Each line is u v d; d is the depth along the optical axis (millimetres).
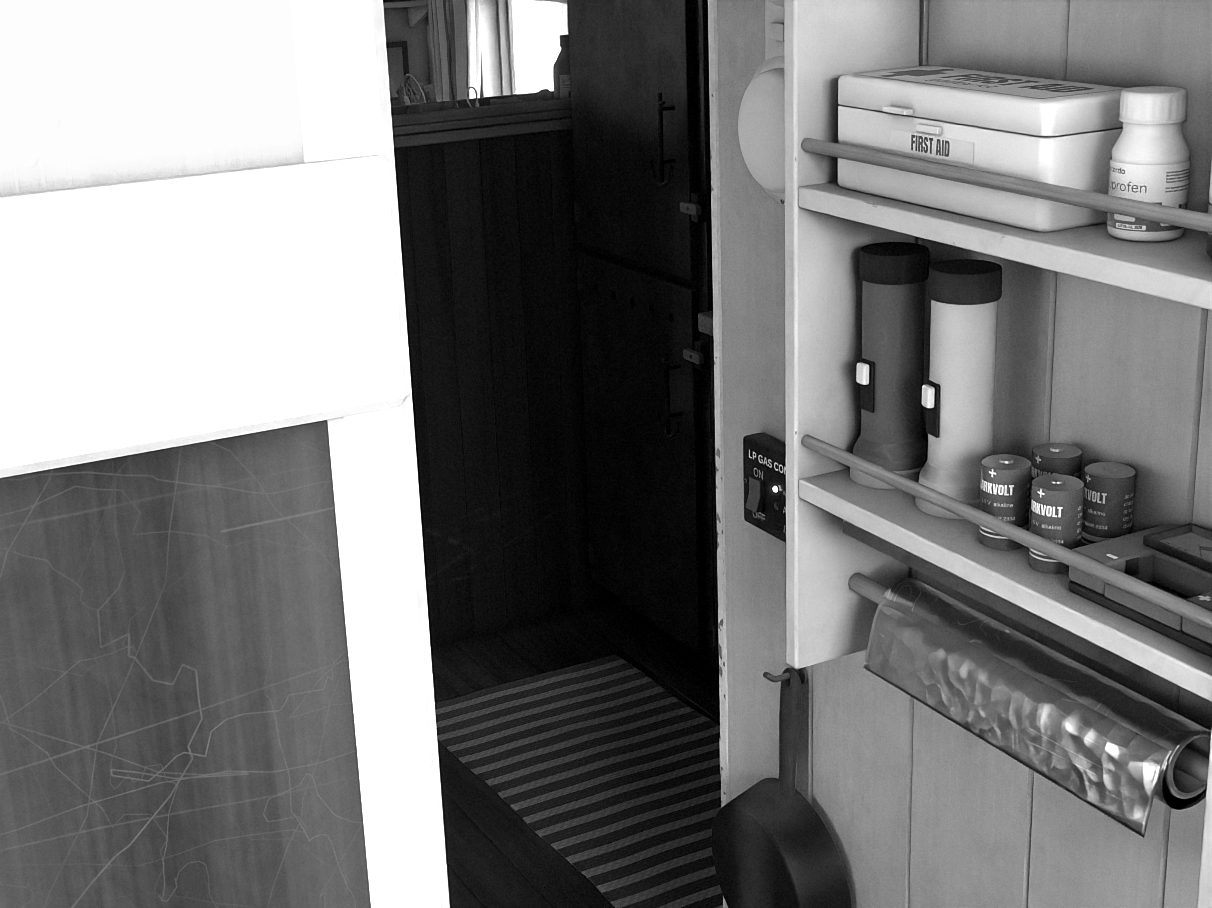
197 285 258
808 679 1636
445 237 4055
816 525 1399
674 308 3832
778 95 1451
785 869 1621
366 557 288
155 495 270
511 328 4198
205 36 255
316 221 265
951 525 1269
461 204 4052
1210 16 1077
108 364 255
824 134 1304
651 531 4121
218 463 274
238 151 262
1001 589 1178
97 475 265
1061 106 1086
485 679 4142
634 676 4118
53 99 248
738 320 1630
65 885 280
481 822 3515
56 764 274
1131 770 1135
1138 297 1174
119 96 252
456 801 3599
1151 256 1034
